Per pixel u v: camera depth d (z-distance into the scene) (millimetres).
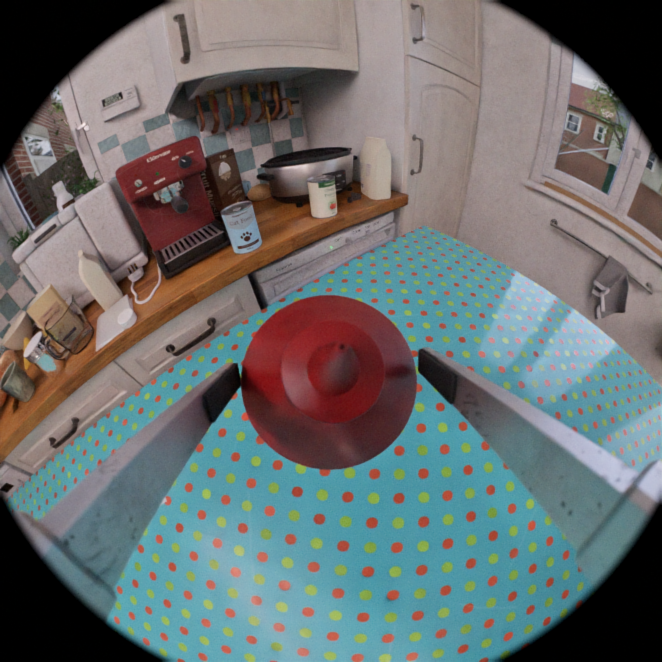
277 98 652
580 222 638
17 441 224
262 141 820
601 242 589
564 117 448
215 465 322
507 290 536
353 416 73
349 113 678
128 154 512
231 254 534
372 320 102
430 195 848
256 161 867
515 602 131
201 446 343
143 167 319
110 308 432
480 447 307
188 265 509
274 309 546
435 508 260
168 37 186
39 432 291
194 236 539
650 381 275
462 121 680
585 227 628
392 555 225
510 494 248
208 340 583
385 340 97
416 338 460
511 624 107
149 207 442
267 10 240
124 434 349
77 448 314
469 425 334
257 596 188
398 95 505
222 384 82
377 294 552
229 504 281
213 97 517
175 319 485
